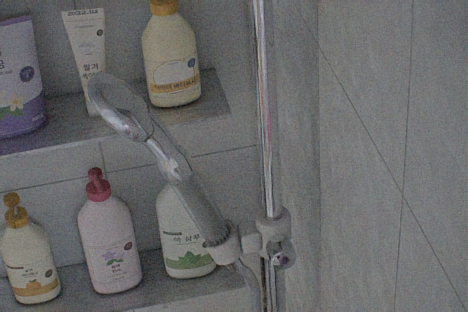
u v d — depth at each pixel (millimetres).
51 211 1477
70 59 1318
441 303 705
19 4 1248
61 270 1543
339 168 961
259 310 1149
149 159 1456
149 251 1567
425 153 683
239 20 1340
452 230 654
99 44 1236
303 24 1001
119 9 1287
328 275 1113
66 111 1314
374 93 786
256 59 930
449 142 629
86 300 1484
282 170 1295
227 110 1288
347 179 936
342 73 879
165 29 1233
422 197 709
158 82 1274
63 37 1294
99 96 898
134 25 1308
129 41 1322
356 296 987
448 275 678
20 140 1266
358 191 901
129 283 1488
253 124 1459
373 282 904
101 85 906
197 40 1345
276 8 1128
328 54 918
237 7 1326
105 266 1450
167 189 1417
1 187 1427
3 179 1419
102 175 1377
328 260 1098
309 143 1085
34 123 1275
